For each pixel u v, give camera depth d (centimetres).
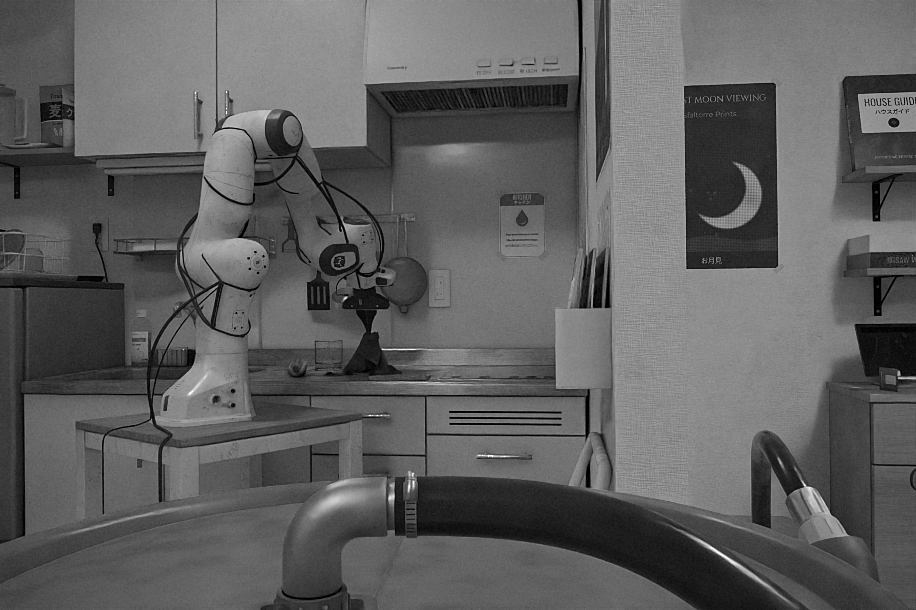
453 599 36.9
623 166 115.9
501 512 23.9
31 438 218.8
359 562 42.7
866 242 233.4
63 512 217.5
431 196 265.2
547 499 24.0
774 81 253.0
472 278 263.4
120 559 44.3
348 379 217.6
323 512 24.0
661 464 115.0
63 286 240.4
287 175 196.5
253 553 43.9
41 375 229.5
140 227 277.2
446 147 264.7
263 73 236.6
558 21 221.5
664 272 115.1
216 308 170.7
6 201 283.8
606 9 124.2
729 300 254.4
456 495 24.2
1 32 284.5
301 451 209.8
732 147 254.4
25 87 283.3
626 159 115.8
